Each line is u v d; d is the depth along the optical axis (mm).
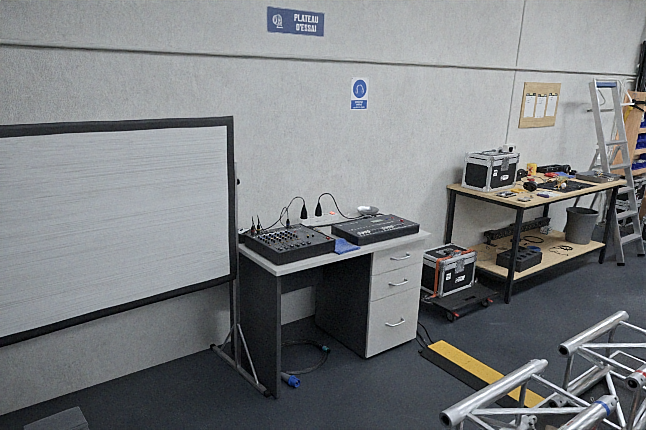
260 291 2474
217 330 2962
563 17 4342
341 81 3062
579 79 4762
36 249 1881
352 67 3086
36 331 1953
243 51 2607
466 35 3644
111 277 2104
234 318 2651
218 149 2302
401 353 2964
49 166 1850
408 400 2537
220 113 2634
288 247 2374
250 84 2697
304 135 2994
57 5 2077
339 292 2982
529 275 3753
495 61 3923
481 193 3663
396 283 2848
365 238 2628
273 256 2338
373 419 2389
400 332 2984
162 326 2736
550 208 5041
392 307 2880
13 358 2313
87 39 2174
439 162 3814
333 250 2517
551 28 4273
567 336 3220
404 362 2872
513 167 3808
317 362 2830
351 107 3157
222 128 2292
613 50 5022
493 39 3841
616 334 3264
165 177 2164
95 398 2479
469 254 3521
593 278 4182
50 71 2120
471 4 3595
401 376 2737
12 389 2344
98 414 2366
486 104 3989
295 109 2910
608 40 4912
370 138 3323
